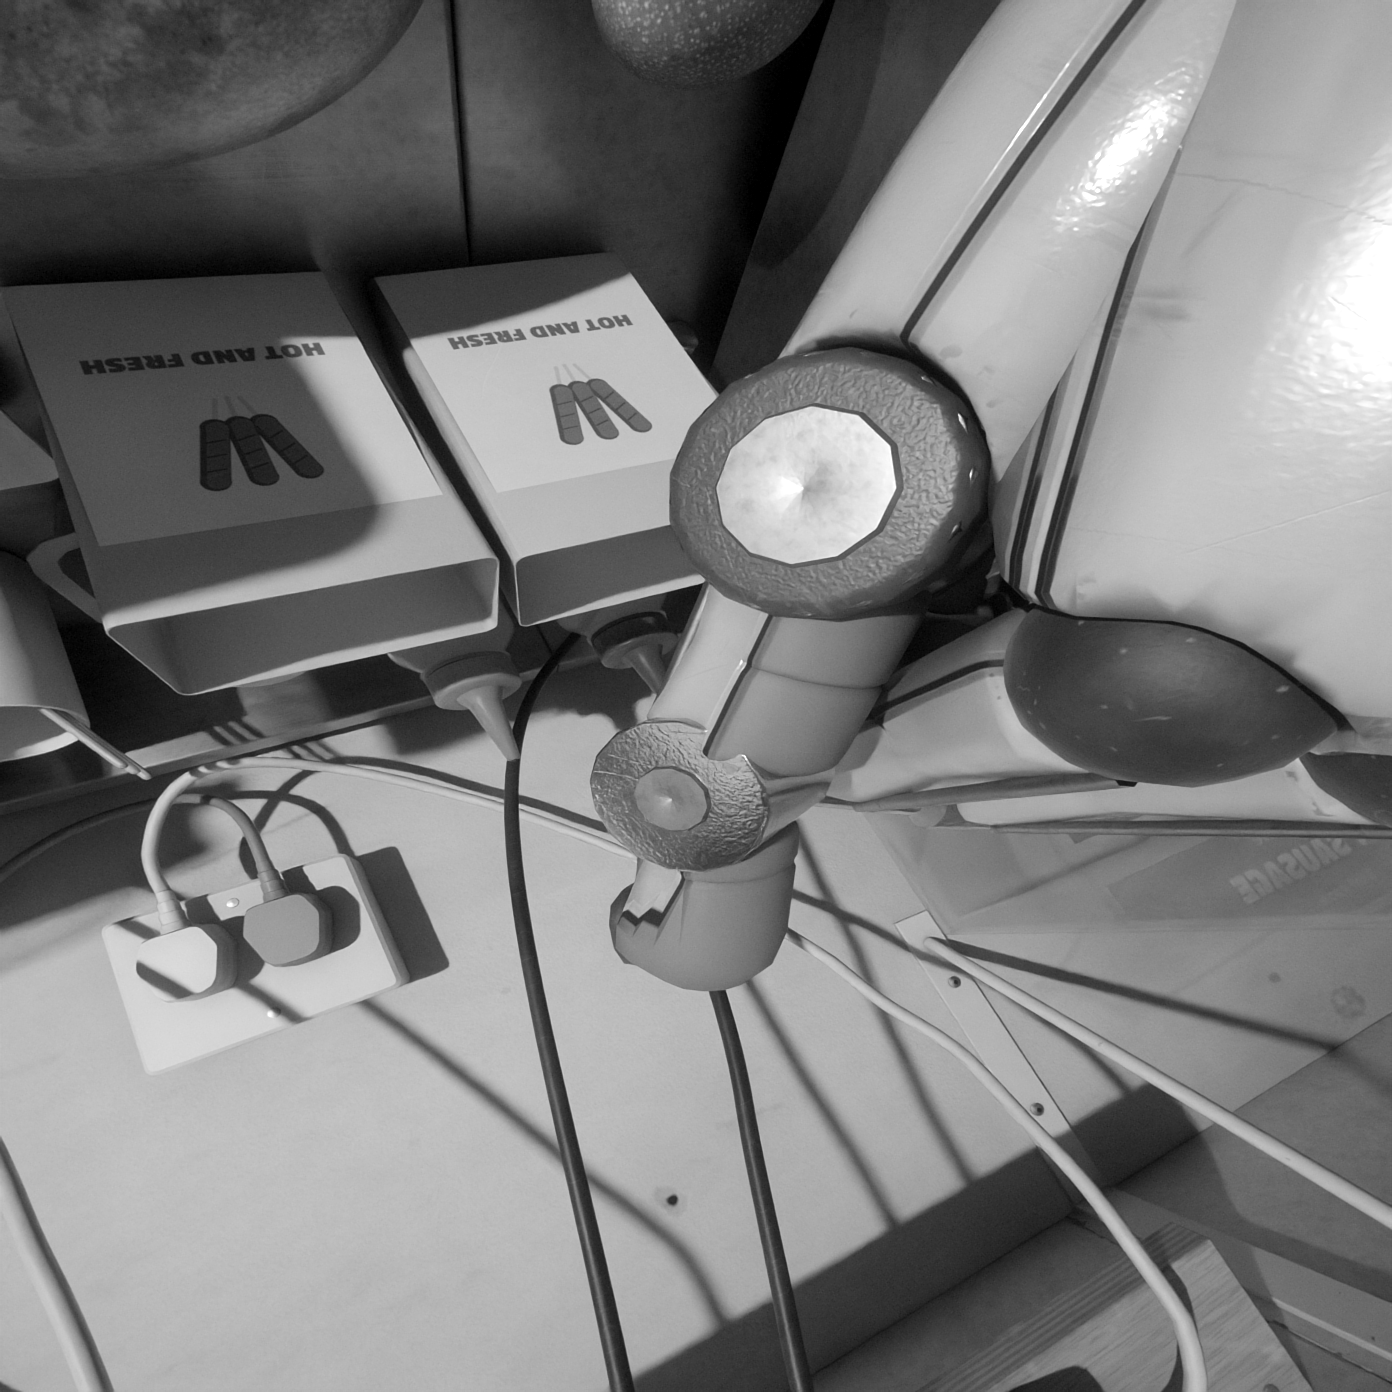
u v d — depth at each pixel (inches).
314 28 6.30
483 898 16.08
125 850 15.18
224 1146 13.49
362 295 10.66
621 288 10.78
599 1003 15.64
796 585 2.18
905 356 2.00
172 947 12.74
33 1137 13.05
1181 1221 13.97
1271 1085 17.62
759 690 2.41
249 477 8.32
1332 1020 18.61
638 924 3.03
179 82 6.08
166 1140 13.38
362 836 16.14
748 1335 13.77
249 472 8.34
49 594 14.48
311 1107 13.98
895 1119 15.78
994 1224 15.30
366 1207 13.51
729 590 2.29
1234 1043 17.88
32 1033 13.66
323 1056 14.34
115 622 7.30
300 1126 13.82
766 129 10.38
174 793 13.58
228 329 9.05
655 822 2.74
